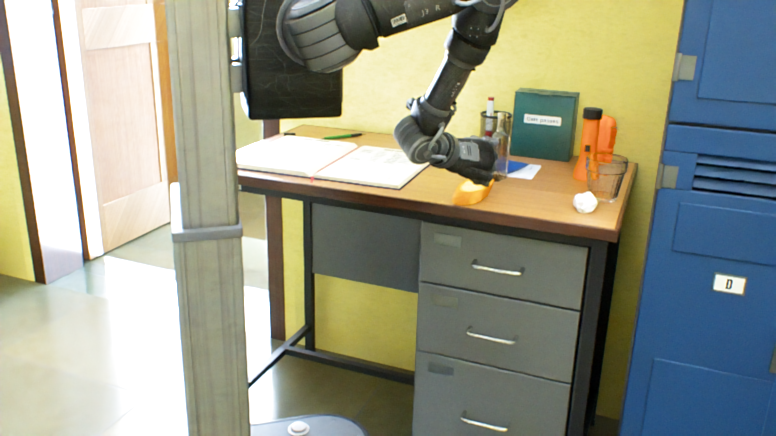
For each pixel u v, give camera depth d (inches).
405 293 86.59
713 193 53.23
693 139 52.57
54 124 107.21
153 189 130.57
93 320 99.95
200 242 43.23
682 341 57.38
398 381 79.99
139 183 127.24
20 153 103.90
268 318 101.67
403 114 79.75
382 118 80.85
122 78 119.59
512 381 61.17
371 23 39.00
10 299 105.38
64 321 99.48
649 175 71.71
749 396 56.54
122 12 117.03
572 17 70.00
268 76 43.04
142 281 112.21
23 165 104.40
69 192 111.86
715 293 55.27
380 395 84.35
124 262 118.95
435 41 75.89
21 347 92.70
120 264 118.14
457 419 64.47
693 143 52.65
